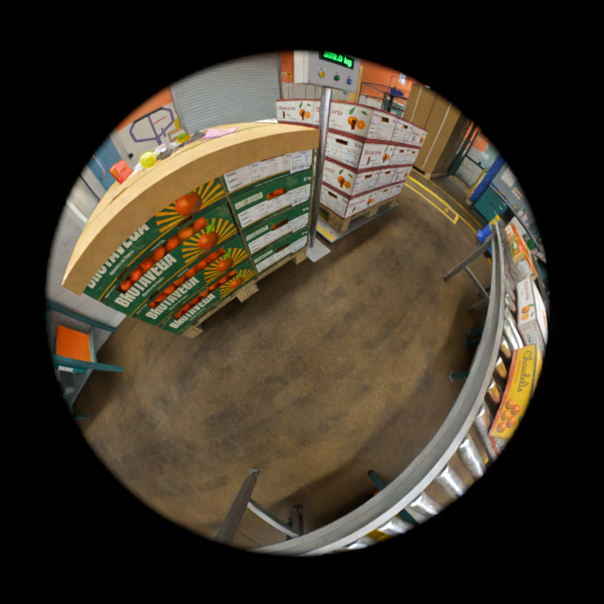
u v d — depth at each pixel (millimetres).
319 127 403
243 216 532
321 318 972
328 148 677
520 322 208
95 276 232
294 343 915
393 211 1429
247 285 912
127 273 331
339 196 912
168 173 240
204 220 451
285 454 661
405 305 1004
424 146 1630
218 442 668
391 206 1386
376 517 112
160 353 860
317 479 586
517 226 1756
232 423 726
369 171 722
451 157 1742
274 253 850
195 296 671
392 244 1222
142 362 821
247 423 731
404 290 1050
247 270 809
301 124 632
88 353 525
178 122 1297
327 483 569
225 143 300
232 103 1520
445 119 817
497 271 387
